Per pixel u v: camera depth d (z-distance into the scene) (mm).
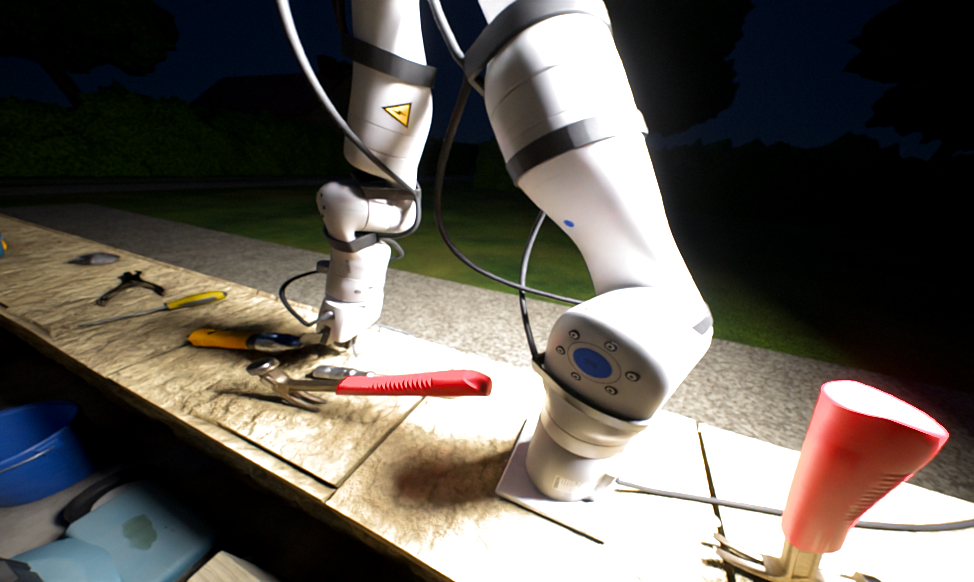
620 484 326
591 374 187
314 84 193
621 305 182
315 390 389
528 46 155
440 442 385
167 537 562
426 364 531
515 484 329
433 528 295
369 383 349
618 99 159
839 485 168
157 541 556
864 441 145
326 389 383
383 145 260
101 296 653
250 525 676
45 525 654
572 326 188
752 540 302
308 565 617
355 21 206
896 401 149
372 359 534
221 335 516
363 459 366
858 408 140
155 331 572
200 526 582
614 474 272
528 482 332
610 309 177
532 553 281
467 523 301
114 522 579
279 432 386
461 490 331
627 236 199
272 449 363
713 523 314
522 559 276
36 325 580
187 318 622
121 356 500
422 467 353
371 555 621
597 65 154
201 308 664
